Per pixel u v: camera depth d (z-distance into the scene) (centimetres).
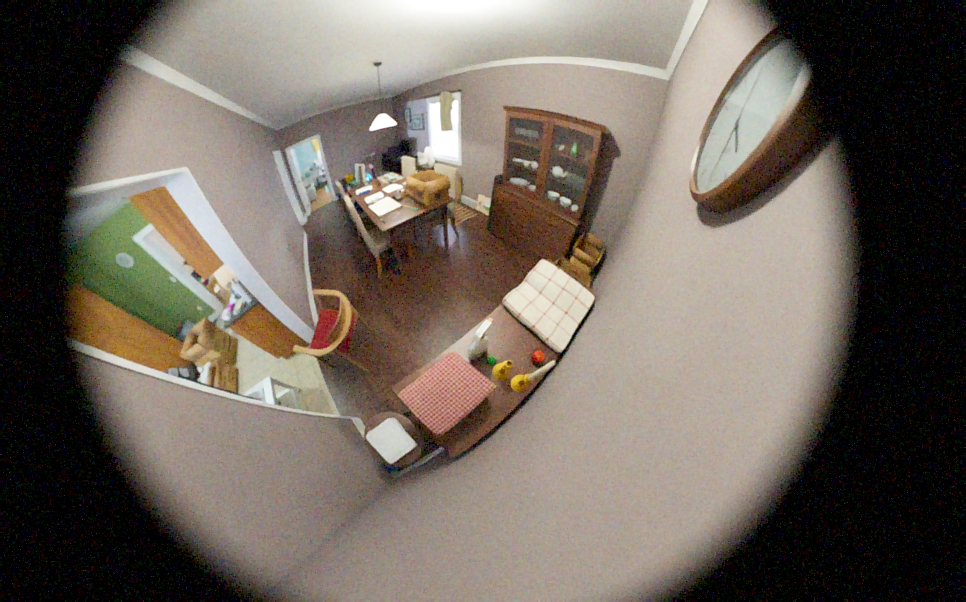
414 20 50.3
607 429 12.2
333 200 439.9
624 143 108.4
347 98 241.7
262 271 93.0
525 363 78.5
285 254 162.1
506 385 71.3
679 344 10.2
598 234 192.4
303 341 146.3
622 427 10.2
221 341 92.1
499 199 243.2
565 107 134.5
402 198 225.4
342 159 382.5
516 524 6.2
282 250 155.5
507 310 101.0
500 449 34.8
